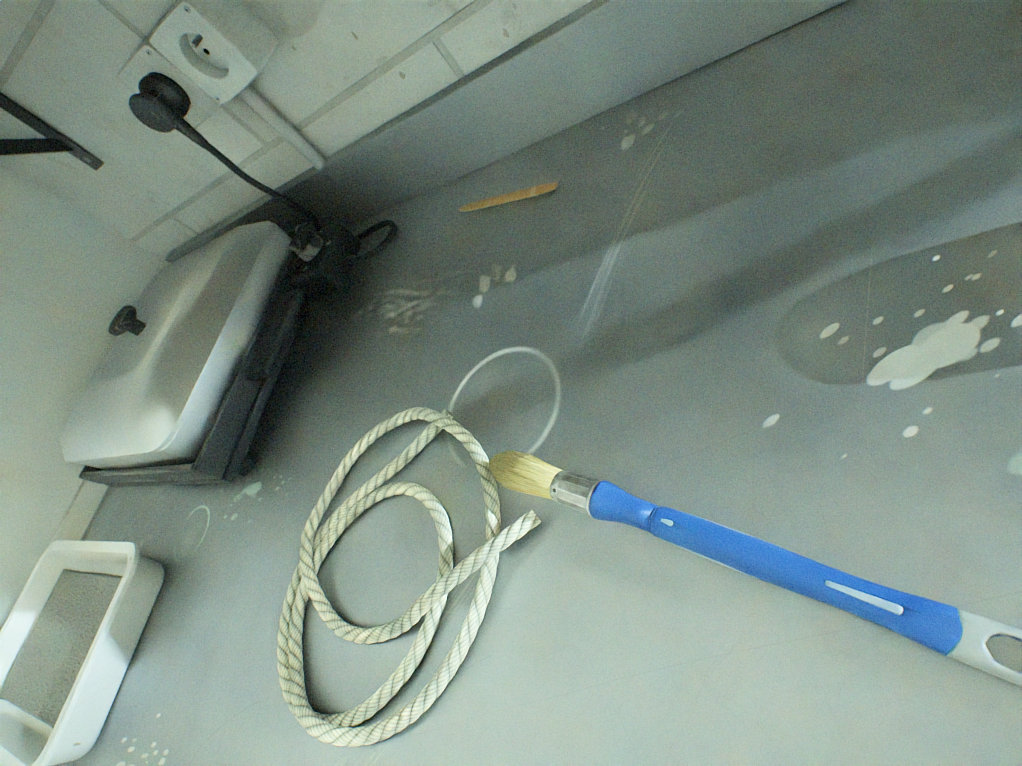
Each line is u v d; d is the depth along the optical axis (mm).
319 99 518
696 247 331
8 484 647
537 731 249
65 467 694
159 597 499
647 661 236
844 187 292
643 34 396
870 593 194
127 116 578
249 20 447
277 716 345
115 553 511
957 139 268
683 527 239
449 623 304
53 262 714
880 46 323
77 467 705
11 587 636
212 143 593
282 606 393
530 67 433
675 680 227
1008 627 173
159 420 456
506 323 400
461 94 465
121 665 465
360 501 385
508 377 372
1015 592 182
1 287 667
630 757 223
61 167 672
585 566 274
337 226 554
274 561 424
